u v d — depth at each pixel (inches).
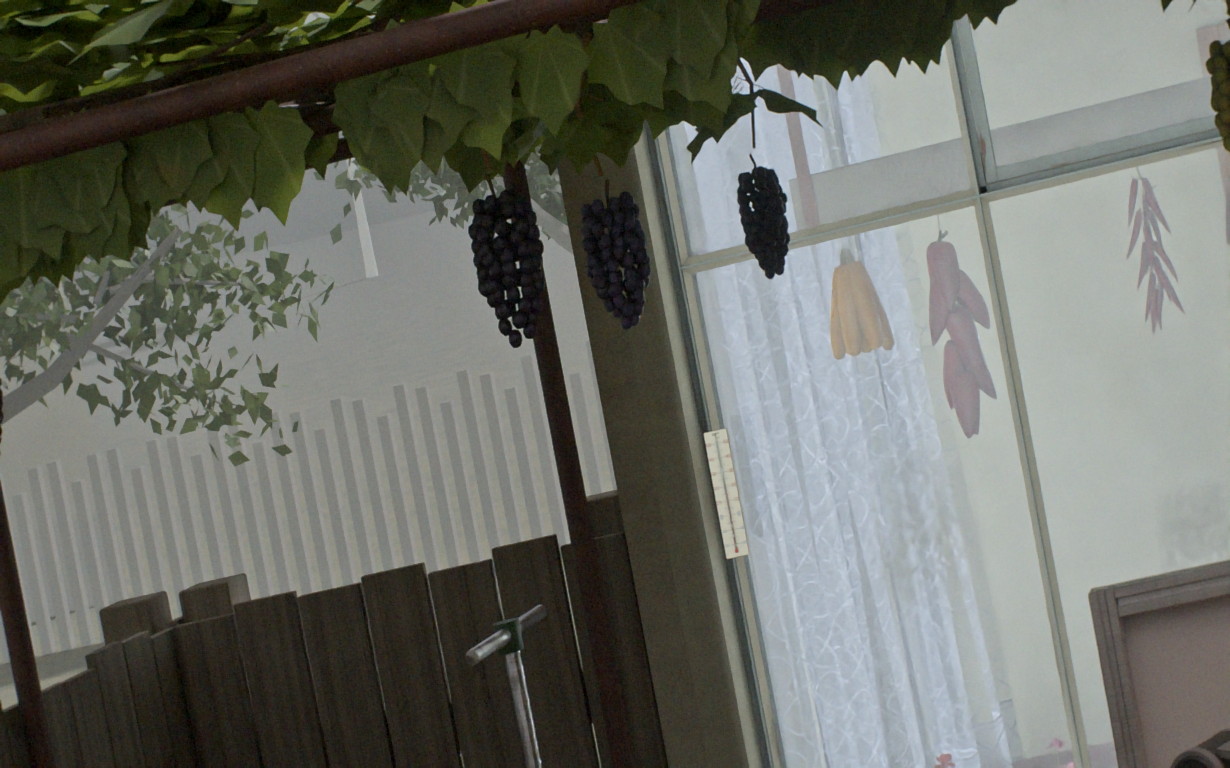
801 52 171.93
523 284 146.12
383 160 134.52
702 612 222.29
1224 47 146.02
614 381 222.55
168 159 136.55
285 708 230.28
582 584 221.05
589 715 225.29
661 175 223.79
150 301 496.81
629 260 165.92
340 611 228.70
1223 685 145.65
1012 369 219.42
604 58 132.36
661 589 222.87
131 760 221.93
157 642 229.42
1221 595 144.20
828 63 171.89
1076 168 217.92
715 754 222.84
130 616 235.21
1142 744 146.32
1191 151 215.65
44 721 206.32
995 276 219.21
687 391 223.59
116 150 137.10
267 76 132.26
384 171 134.53
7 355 539.63
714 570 222.36
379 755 228.82
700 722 222.93
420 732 227.94
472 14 130.05
